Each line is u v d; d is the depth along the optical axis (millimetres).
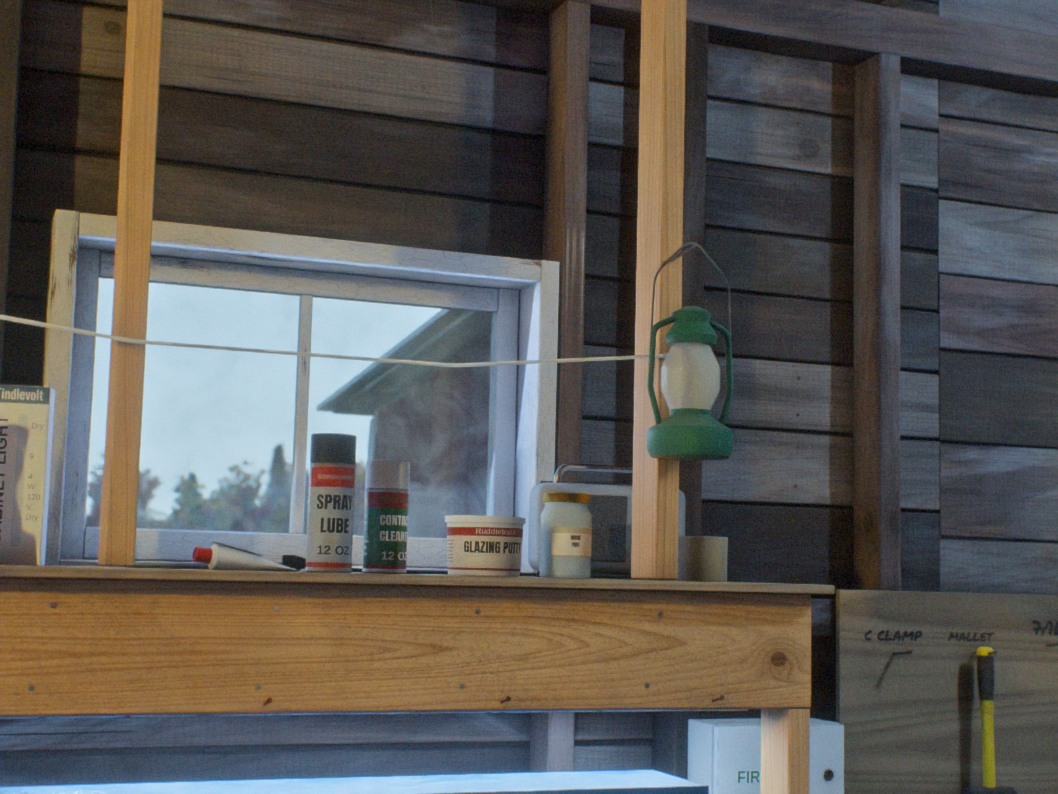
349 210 2763
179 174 2658
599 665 2263
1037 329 3292
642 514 2364
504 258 2754
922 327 3187
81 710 1996
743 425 3015
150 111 2100
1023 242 3301
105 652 2013
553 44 2900
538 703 2223
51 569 1965
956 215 3246
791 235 3109
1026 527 3236
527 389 2803
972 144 3276
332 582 2095
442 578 2152
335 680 2119
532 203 2897
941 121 3253
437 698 2169
